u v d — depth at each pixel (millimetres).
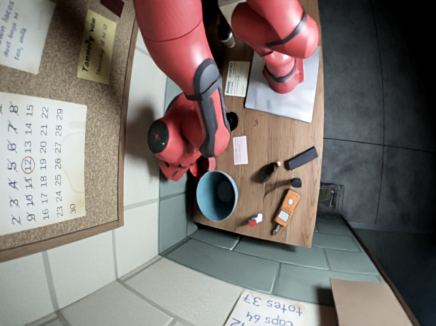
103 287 468
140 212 628
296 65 646
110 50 438
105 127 460
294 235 749
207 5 927
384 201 1182
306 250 829
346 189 1339
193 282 583
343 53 1311
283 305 480
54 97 317
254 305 485
